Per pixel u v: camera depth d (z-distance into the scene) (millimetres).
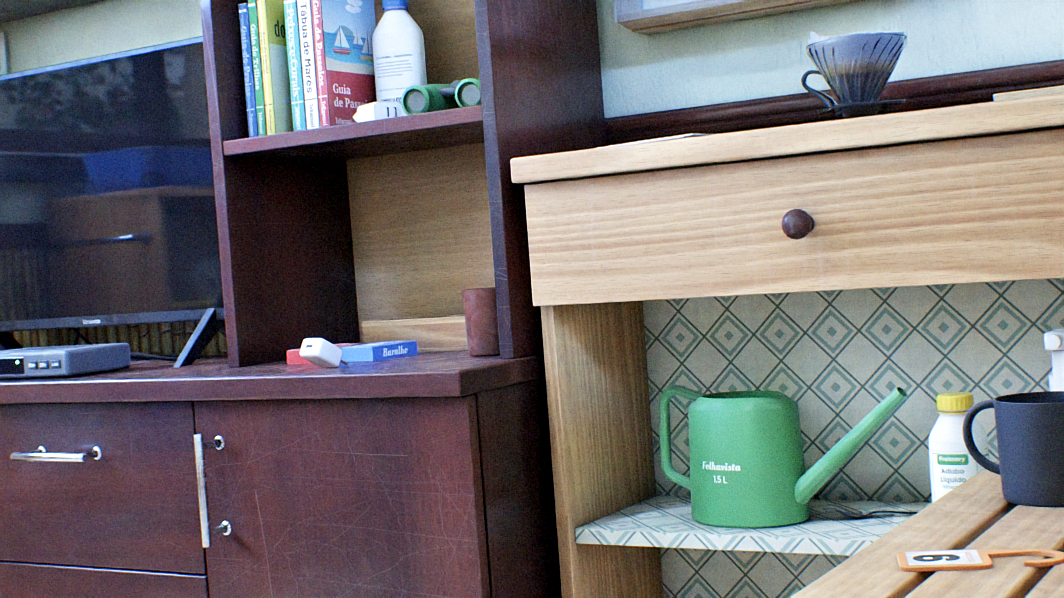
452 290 2108
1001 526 1046
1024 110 1404
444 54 2090
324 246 2140
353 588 1745
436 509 1674
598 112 1952
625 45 1974
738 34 1888
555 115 1852
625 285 1664
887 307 1771
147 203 2220
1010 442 1119
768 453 1670
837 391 1810
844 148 1506
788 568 1859
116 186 2252
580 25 1921
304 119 1944
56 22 2549
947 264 1471
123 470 1938
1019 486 1116
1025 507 1109
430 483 1676
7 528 2067
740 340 1874
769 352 1854
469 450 1645
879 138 1479
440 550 1675
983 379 1716
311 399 1761
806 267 1549
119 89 2236
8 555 2070
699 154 1584
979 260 1454
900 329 1764
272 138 1918
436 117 1780
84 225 2295
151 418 1904
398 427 1695
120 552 1950
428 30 2102
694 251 1616
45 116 2326
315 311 2115
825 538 1591
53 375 2022
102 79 2254
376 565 1725
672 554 1944
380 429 1709
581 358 1793
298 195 2095
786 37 1854
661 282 1640
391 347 1927
